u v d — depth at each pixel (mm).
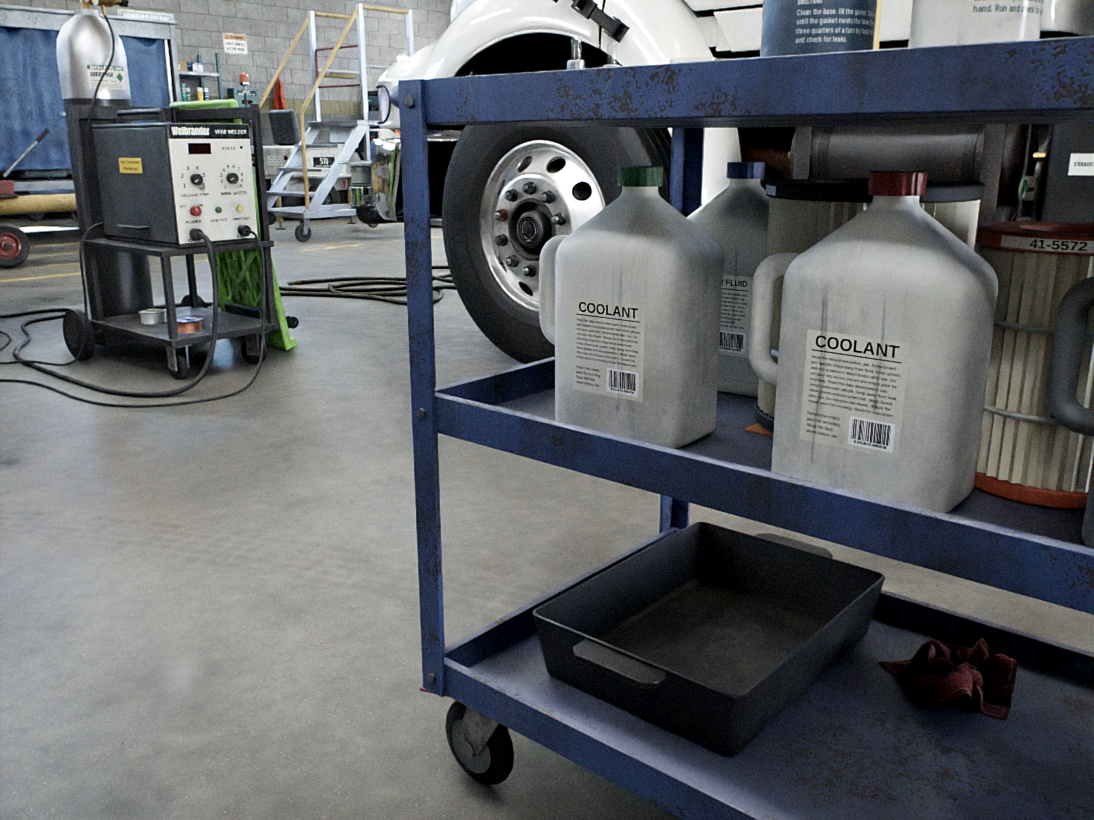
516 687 1194
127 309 3842
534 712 1084
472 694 1152
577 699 1168
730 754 1051
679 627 1330
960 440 816
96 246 3501
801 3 767
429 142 4412
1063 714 1135
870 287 807
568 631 1156
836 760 1052
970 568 722
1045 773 1029
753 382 1212
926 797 992
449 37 3451
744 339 1205
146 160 3259
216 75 11987
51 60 7926
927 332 785
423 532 1141
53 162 8069
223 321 3632
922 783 1014
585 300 1022
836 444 856
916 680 1154
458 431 1072
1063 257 806
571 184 3240
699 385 1016
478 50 3342
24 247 6503
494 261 3596
